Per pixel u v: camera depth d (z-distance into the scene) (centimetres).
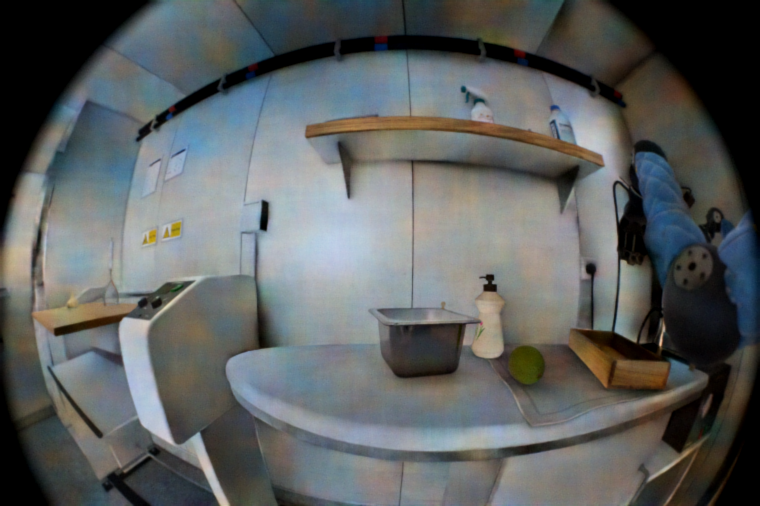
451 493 57.1
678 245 8.9
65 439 54.9
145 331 34.5
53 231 38.1
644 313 66.1
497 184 69.6
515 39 49.2
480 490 35.8
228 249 82.5
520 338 74.9
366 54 66.2
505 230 71.3
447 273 75.3
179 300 43.9
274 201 78.3
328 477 90.2
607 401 25.3
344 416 29.1
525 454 26.3
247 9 32.9
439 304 76.7
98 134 46.2
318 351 56.0
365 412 30.2
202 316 51.9
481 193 70.7
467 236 73.1
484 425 26.1
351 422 28.1
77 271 59.6
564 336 72.8
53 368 36.8
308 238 78.6
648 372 24.0
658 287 59.6
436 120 50.8
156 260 88.2
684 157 27.1
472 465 44.0
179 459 103.4
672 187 11.0
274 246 80.3
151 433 106.7
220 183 79.8
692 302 6.8
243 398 38.3
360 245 77.1
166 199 83.9
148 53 29.0
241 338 69.0
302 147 74.8
